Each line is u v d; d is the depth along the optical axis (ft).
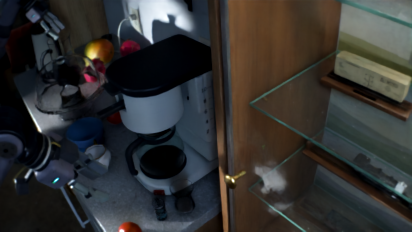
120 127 3.723
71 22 5.388
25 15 3.784
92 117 3.563
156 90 2.281
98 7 5.610
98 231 3.978
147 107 2.403
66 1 5.145
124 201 2.898
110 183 3.072
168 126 2.573
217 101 1.854
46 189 6.918
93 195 1.944
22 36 8.243
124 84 2.326
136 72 2.446
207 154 3.002
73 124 3.505
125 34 5.478
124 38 5.582
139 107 2.399
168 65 2.493
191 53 2.619
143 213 2.789
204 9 3.580
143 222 2.714
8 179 7.162
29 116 8.357
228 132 1.945
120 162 3.288
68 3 5.187
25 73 4.973
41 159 1.628
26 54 8.359
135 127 2.531
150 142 2.724
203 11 3.610
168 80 2.327
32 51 8.460
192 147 3.184
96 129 3.593
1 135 1.396
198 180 3.060
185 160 3.070
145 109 2.411
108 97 4.214
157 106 2.424
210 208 2.804
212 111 2.746
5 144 1.422
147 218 2.746
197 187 2.995
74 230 6.060
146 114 2.438
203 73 2.499
